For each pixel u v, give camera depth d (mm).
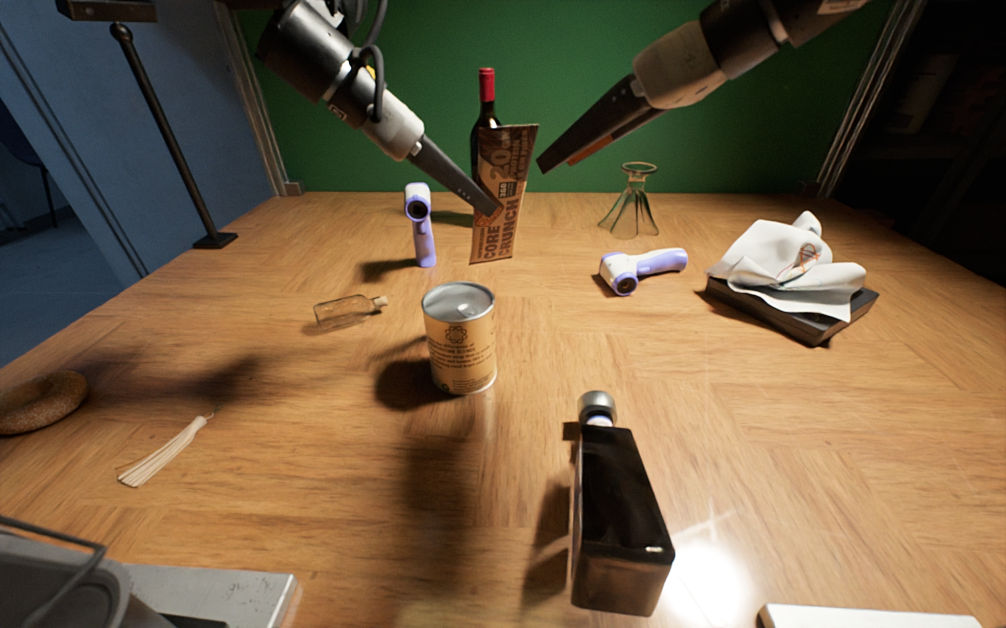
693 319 580
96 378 498
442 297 446
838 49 848
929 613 273
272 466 391
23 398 446
